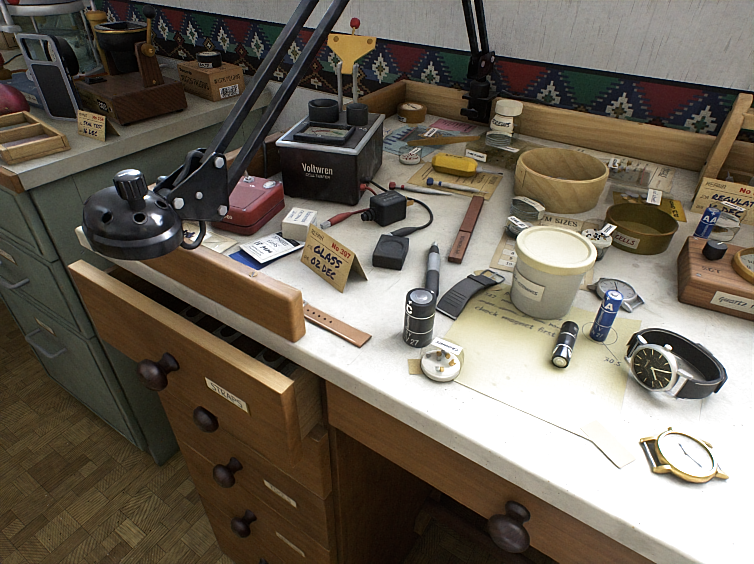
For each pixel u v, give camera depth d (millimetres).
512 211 607
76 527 1185
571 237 447
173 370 510
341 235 567
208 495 880
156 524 1192
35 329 1232
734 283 448
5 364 1607
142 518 1204
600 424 357
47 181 808
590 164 657
